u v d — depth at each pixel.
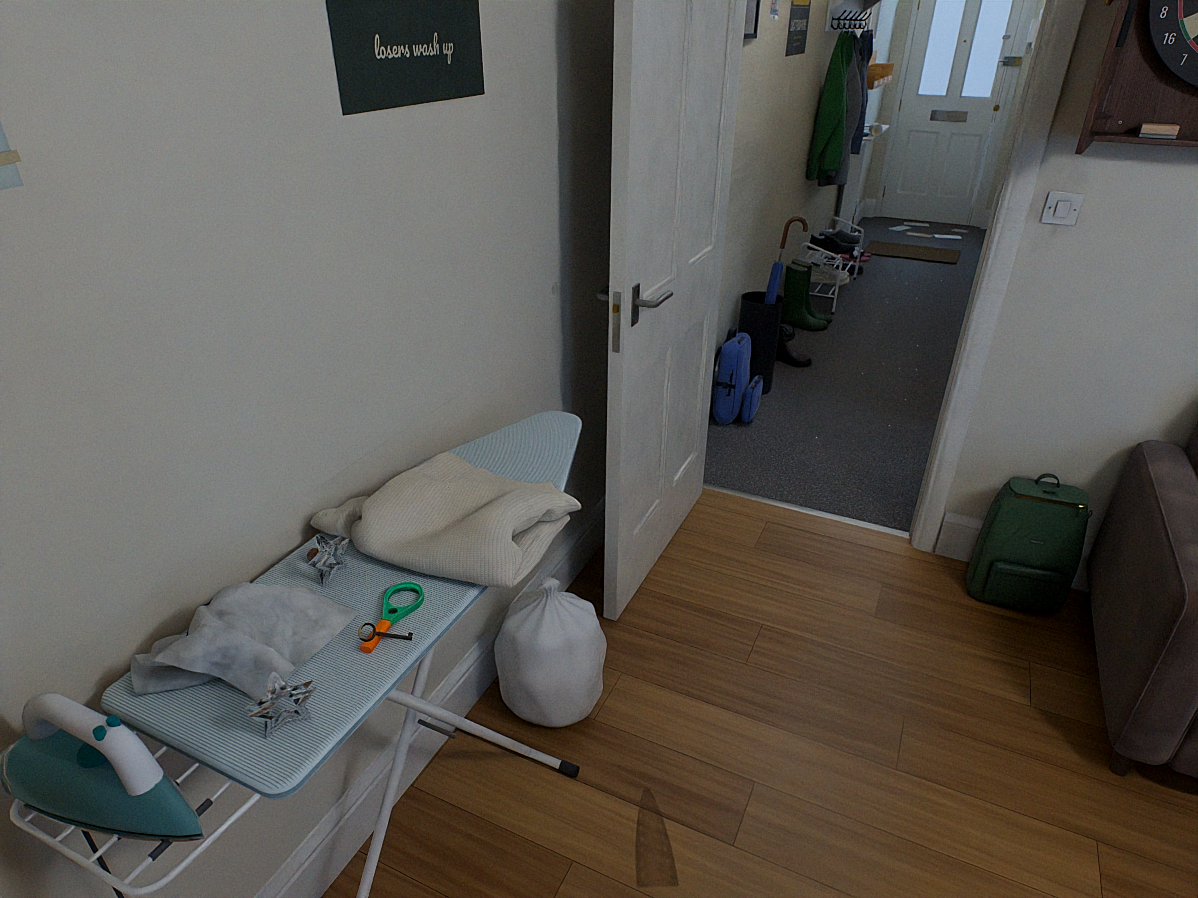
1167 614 1.681
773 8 3.275
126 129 0.935
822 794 1.873
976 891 1.667
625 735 2.021
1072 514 2.282
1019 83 6.517
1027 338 2.308
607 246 2.279
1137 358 2.208
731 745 1.997
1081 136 1.729
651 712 2.090
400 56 1.327
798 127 4.201
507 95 1.645
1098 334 2.223
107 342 0.972
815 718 2.077
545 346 2.060
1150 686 1.738
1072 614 2.456
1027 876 1.698
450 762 1.942
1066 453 2.406
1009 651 2.308
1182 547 1.769
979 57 6.601
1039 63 1.999
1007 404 2.417
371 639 1.092
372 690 1.035
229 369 1.150
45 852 1.050
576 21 1.835
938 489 2.619
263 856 1.468
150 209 0.984
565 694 1.927
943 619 2.429
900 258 6.173
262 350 1.198
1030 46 6.373
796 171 4.400
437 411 1.668
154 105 0.960
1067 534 2.307
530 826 1.790
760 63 3.286
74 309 0.926
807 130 4.425
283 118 1.138
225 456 1.178
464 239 1.618
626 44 1.617
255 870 1.456
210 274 1.085
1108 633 2.051
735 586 2.560
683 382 2.532
